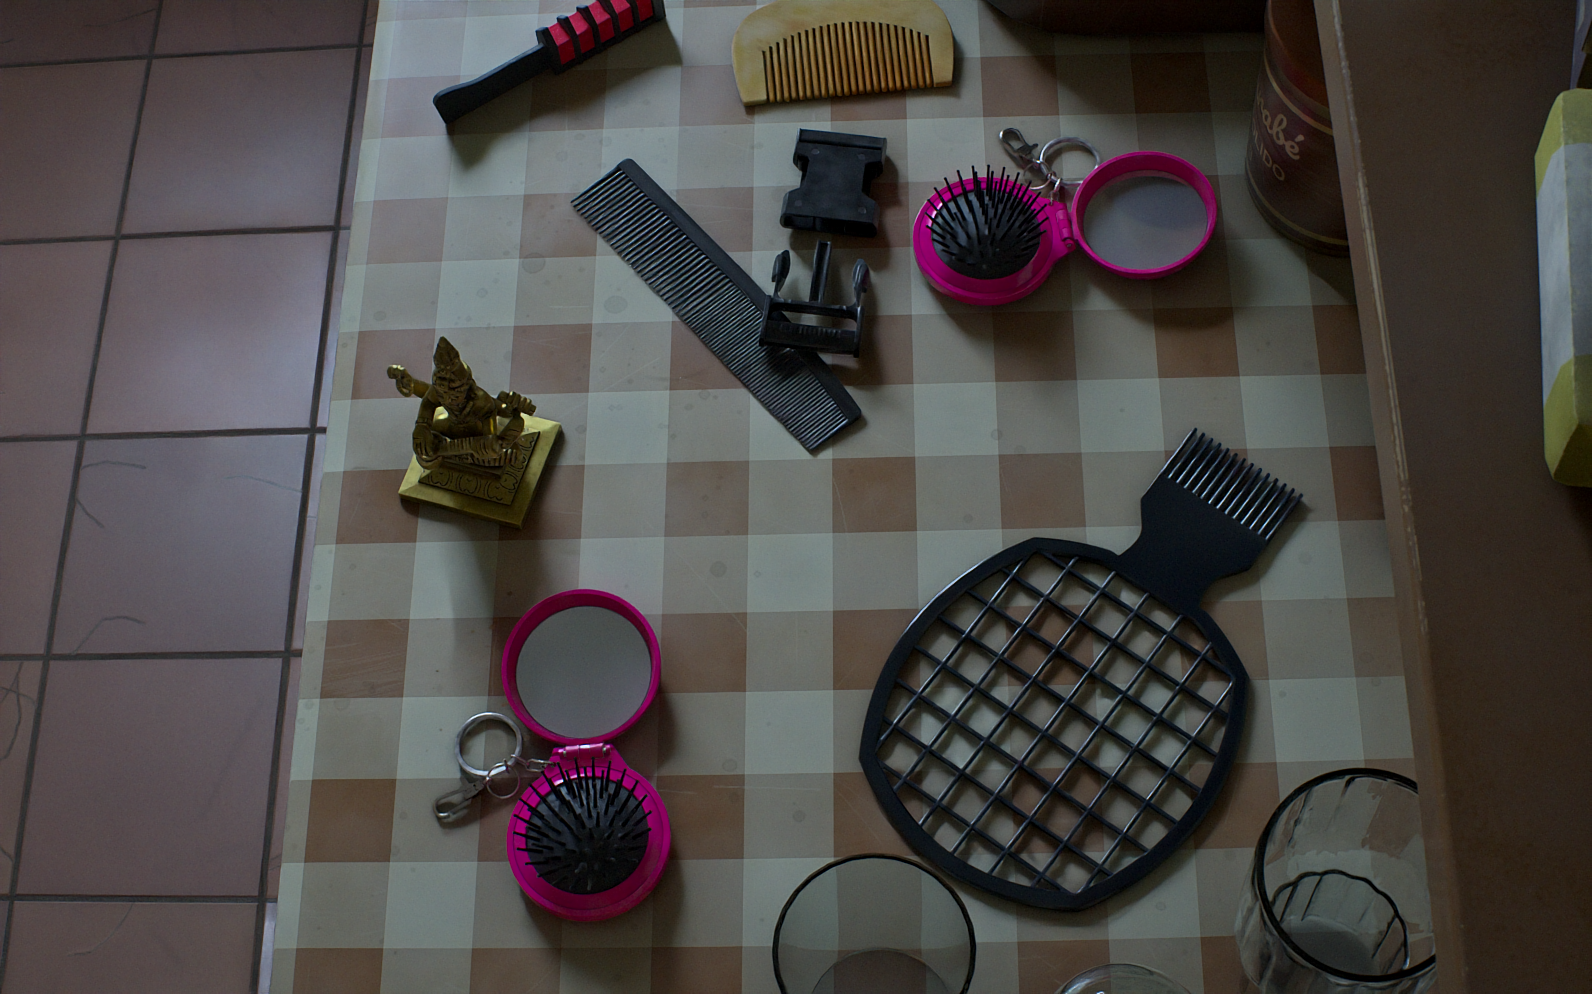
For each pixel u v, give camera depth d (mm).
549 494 1024
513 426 970
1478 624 472
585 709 970
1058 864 932
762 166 1101
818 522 1010
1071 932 919
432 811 957
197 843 1765
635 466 1028
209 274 2013
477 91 1116
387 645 994
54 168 2079
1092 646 976
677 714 972
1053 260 1054
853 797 950
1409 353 503
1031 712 964
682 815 951
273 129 2083
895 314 1058
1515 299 508
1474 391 498
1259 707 959
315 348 1970
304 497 1904
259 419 1940
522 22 1150
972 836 940
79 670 1839
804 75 1125
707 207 1091
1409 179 524
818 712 969
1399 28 545
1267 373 1033
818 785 954
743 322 1060
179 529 1895
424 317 1071
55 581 1879
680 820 950
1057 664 973
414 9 1158
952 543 1002
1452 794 455
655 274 1074
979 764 954
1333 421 1020
